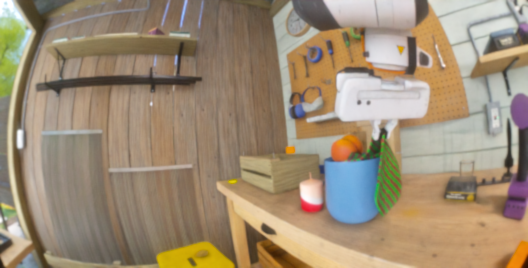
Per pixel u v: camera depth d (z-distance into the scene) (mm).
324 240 287
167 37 765
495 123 182
